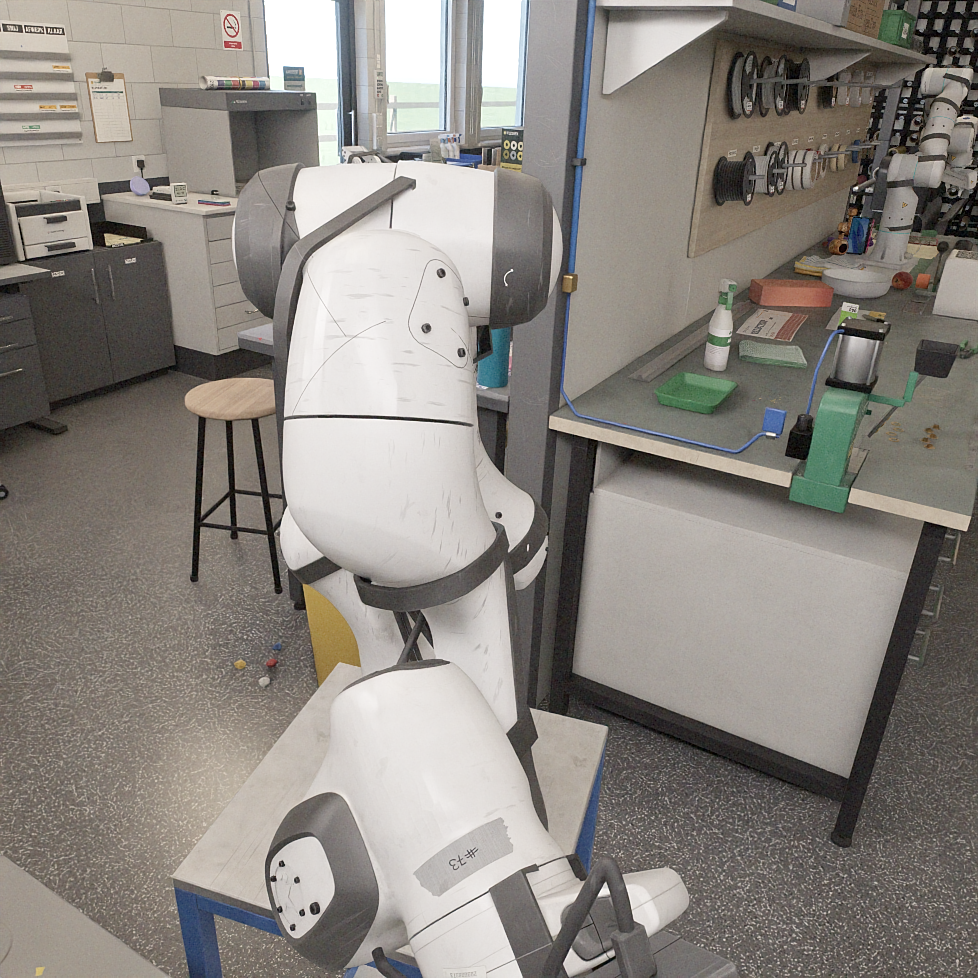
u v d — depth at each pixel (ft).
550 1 5.196
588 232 6.105
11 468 11.734
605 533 6.656
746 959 5.571
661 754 7.234
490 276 1.779
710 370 7.366
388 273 1.493
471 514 1.614
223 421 13.554
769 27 6.532
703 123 7.620
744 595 6.233
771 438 5.531
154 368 14.969
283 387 7.851
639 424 6.153
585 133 5.493
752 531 6.020
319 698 3.668
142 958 2.572
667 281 7.860
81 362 13.707
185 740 7.171
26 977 2.504
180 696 7.664
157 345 14.901
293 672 8.026
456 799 1.364
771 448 5.841
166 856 6.121
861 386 5.324
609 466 6.733
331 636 7.015
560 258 1.870
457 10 22.700
